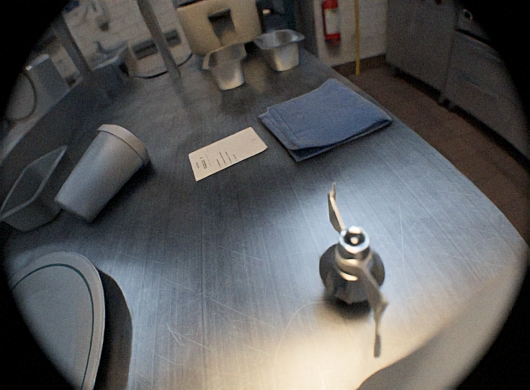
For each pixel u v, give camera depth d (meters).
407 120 1.763
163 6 1.789
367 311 0.183
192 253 0.263
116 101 0.768
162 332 0.208
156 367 0.187
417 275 0.192
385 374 0.070
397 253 0.210
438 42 1.516
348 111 0.355
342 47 2.301
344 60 2.398
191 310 0.218
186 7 0.662
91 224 0.341
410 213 0.234
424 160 0.277
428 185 0.251
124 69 0.886
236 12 0.678
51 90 0.743
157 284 0.245
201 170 0.366
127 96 0.772
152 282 0.248
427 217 0.226
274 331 0.190
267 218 0.272
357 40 2.215
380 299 0.113
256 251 0.246
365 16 2.121
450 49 1.439
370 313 0.182
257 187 0.312
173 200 0.333
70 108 0.670
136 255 0.279
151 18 0.629
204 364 0.182
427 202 0.237
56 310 0.240
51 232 0.353
